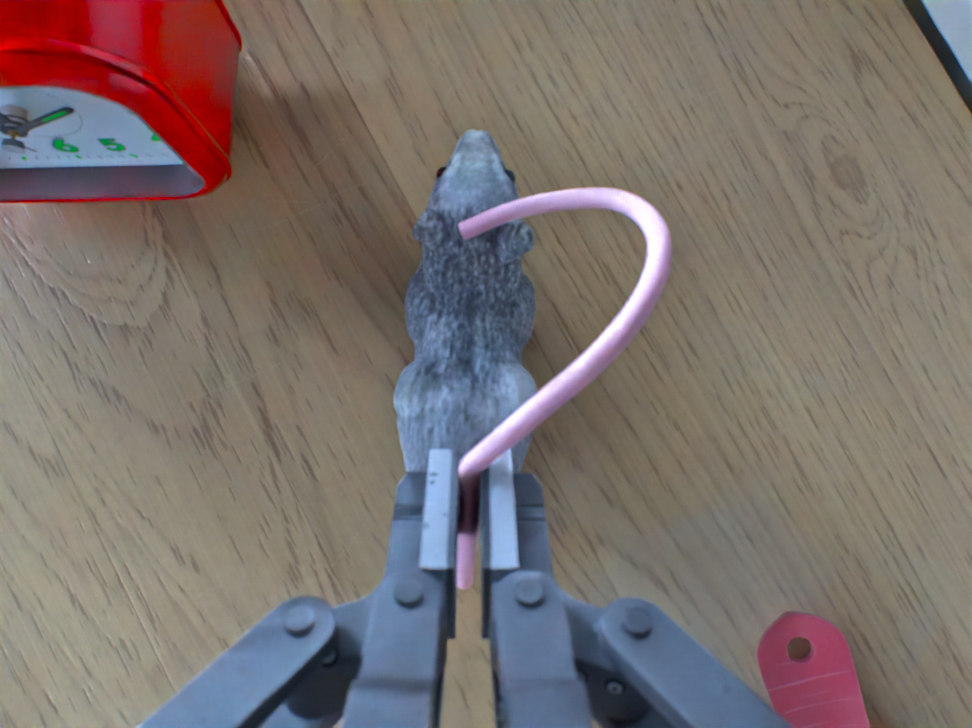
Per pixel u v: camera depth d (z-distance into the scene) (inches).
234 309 9.83
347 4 10.30
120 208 9.93
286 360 9.79
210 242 9.91
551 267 10.00
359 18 10.28
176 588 9.46
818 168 10.24
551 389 5.11
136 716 9.29
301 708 4.59
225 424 9.68
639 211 5.98
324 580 9.52
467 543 6.40
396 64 10.23
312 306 9.86
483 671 9.46
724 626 9.60
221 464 9.63
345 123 10.12
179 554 9.50
